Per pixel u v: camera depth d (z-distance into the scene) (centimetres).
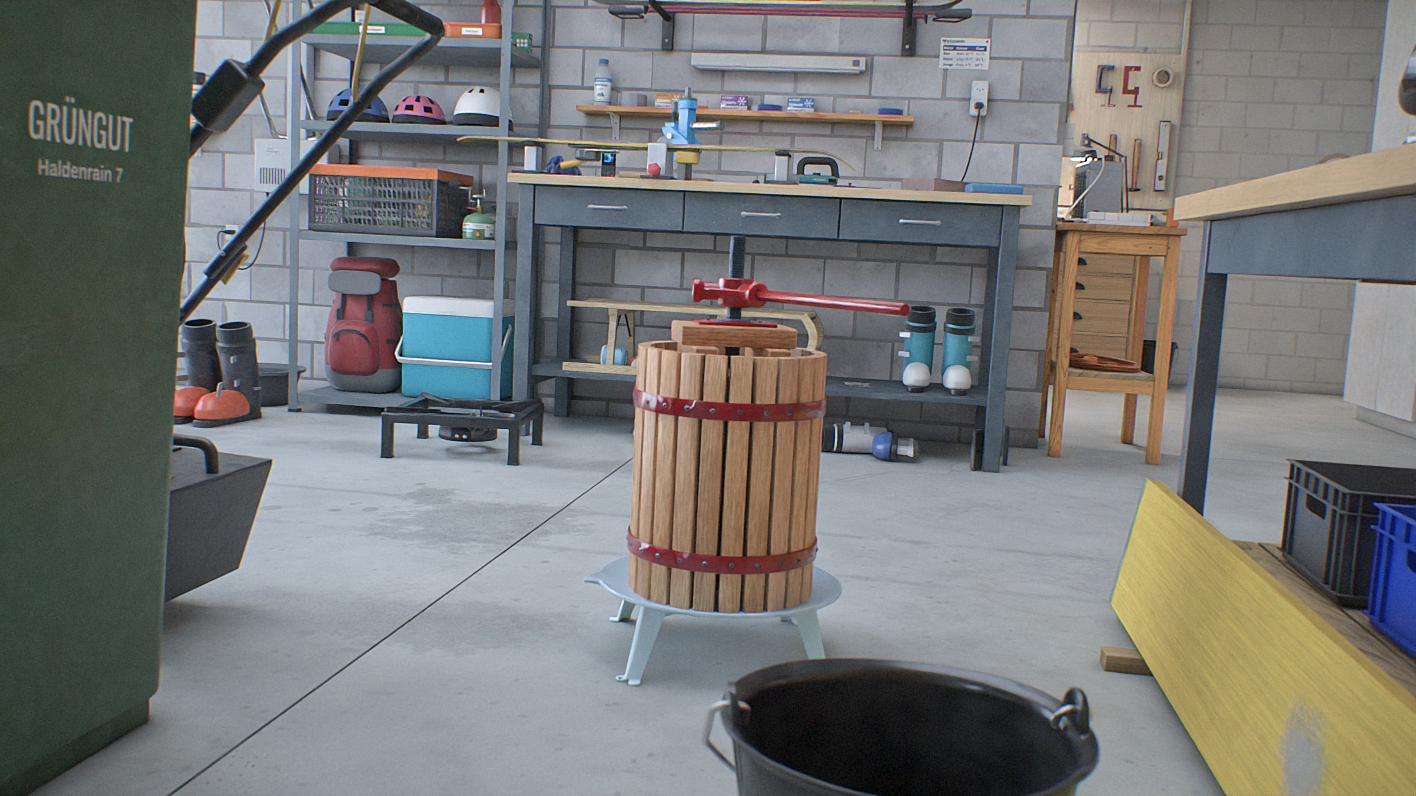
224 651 182.8
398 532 261.5
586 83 442.7
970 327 397.6
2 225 120.0
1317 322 695.6
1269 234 172.7
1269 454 446.4
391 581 224.2
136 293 142.2
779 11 416.5
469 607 210.9
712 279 443.1
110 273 137.1
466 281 458.1
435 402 382.8
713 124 394.9
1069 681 188.9
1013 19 416.8
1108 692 184.9
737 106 430.4
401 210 416.5
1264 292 698.4
